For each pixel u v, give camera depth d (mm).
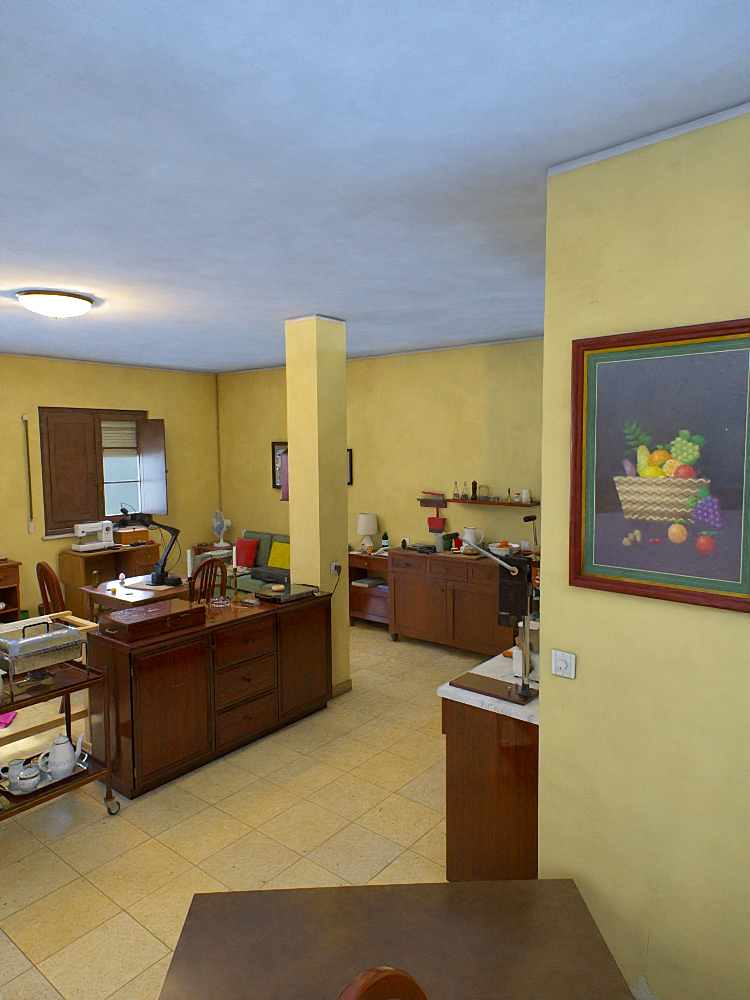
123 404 7136
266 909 1978
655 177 1878
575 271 2053
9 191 2268
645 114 1764
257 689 3969
